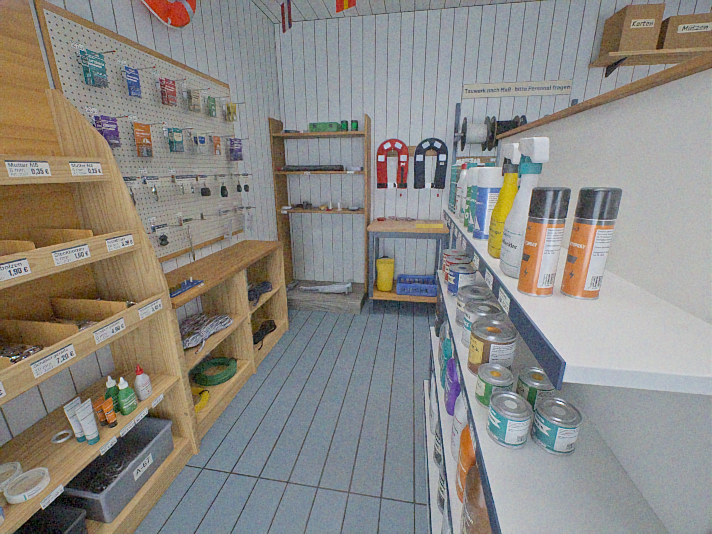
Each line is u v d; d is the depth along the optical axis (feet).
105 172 3.782
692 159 1.430
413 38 9.089
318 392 6.431
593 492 1.653
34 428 3.673
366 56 9.419
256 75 8.691
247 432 5.455
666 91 1.594
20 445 3.443
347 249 11.258
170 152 5.630
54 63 3.750
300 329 8.987
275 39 9.708
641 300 1.548
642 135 1.752
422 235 8.933
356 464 4.850
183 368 4.622
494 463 1.824
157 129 5.320
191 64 6.151
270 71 9.516
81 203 4.039
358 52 9.428
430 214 10.422
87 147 3.796
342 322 9.373
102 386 4.394
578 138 2.437
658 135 1.637
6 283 2.702
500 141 4.569
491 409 1.974
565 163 2.629
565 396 2.356
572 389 2.370
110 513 3.712
